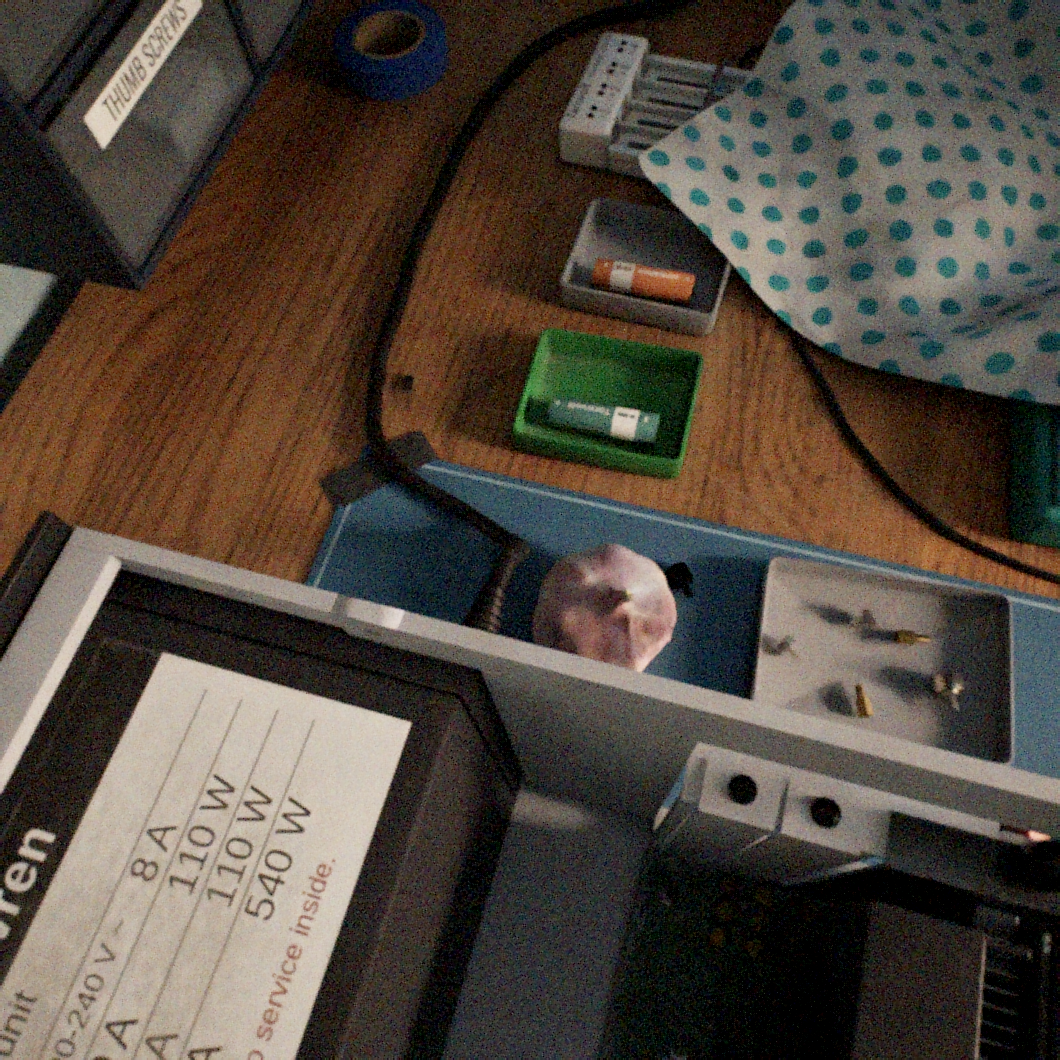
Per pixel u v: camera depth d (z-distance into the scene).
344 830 0.163
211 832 0.165
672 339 0.425
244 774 0.169
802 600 0.359
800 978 0.242
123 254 0.280
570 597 0.326
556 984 0.286
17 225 0.277
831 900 0.269
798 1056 0.219
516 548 0.319
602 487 0.392
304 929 0.157
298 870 0.161
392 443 0.406
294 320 0.444
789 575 0.364
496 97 0.500
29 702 0.163
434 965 0.217
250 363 0.434
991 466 0.385
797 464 0.391
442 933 0.218
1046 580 0.361
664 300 0.432
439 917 0.208
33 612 0.171
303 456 0.409
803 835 0.185
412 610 0.370
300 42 0.538
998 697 0.335
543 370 0.418
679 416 0.403
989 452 0.388
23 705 0.162
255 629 0.182
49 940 0.158
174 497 0.403
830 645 0.350
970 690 0.339
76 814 0.168
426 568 0.378
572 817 0.308
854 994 0.177
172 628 0.184
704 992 0.275
